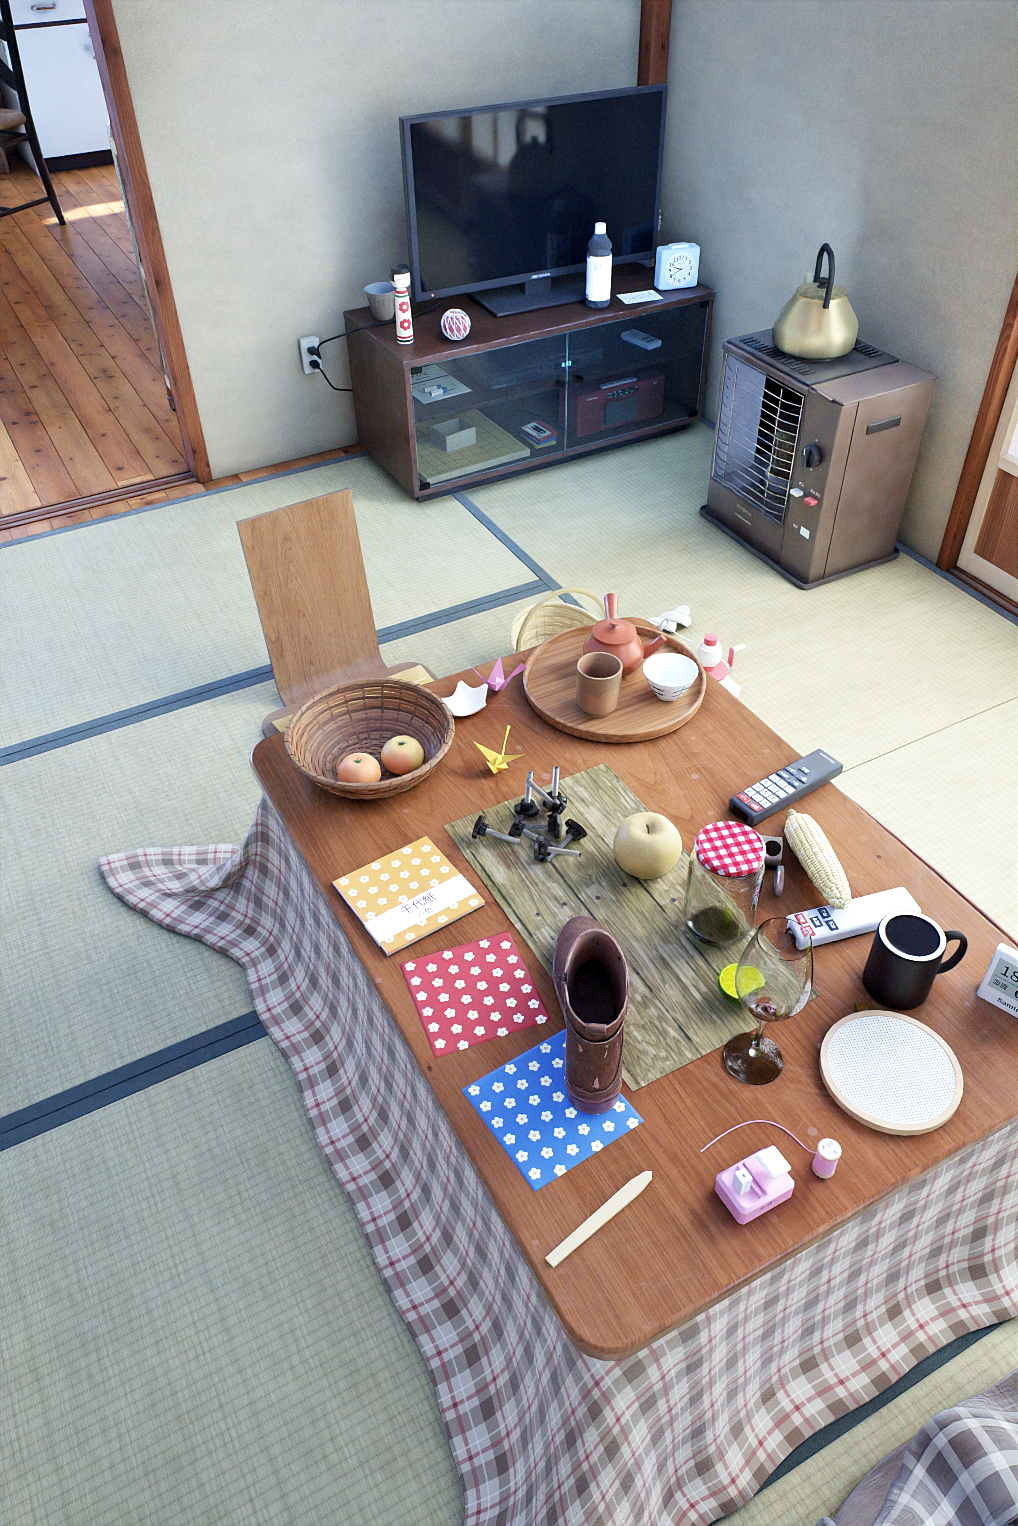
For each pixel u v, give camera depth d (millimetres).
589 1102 1247
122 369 3822
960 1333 1444
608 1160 1226
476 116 2724
